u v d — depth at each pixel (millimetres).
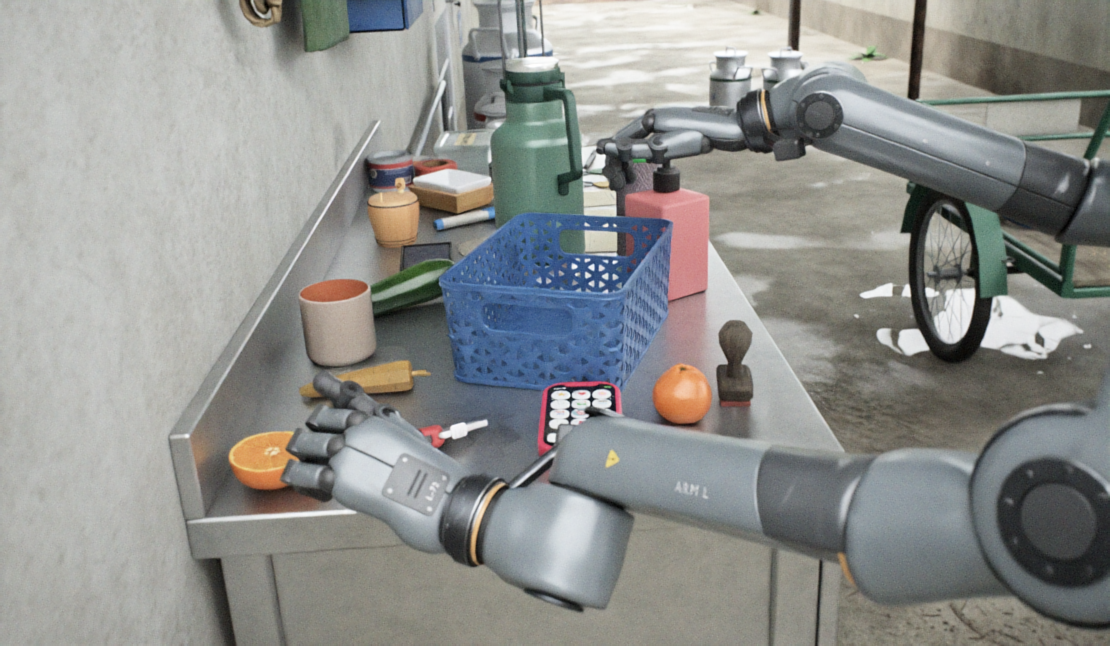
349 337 1131
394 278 1290
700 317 1241
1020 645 1935
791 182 5247
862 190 5041
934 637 1966
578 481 678
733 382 1016
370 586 921
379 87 2296
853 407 2877
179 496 855
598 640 954
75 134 693
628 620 948
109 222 742
